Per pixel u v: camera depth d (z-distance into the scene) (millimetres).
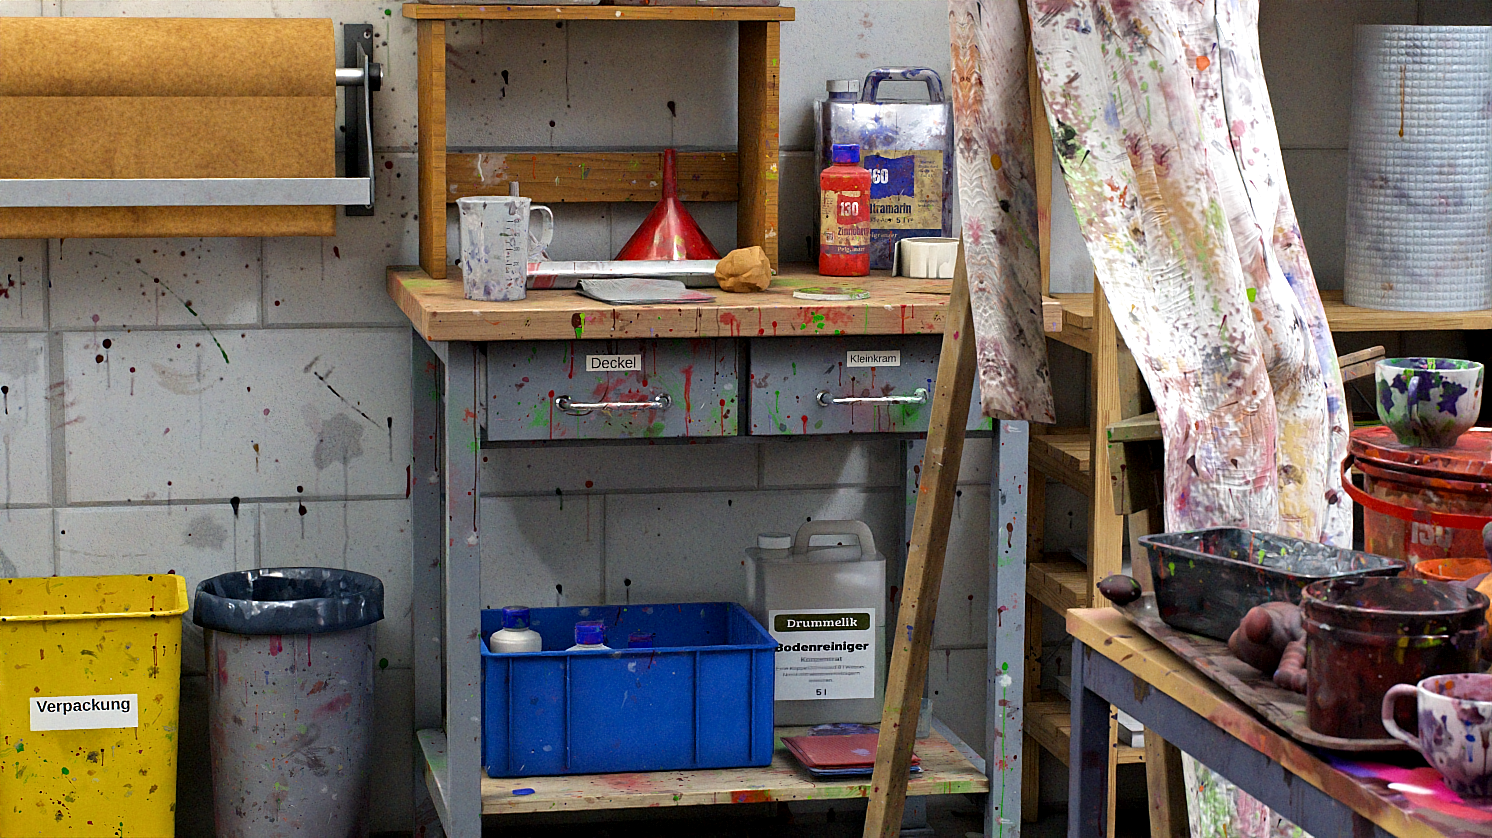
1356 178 4508
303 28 4280
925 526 3474
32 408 4438
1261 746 2251
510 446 4019
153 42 4224
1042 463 4590
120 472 4475
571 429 4013
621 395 4020
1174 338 3051
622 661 4188
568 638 4459
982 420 4118
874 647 4478
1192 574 2528
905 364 4087
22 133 4196
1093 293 4309
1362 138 4497
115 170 4227
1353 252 4590
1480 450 2596
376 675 4588
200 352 4473
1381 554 2622
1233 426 3044
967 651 4762
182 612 4207
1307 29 4726
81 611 4432
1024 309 3194
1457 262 4456
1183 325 3053
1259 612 2355
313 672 4264
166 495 4492
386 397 4534
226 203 4232
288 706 4264
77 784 4218
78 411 4451
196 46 4233
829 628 4465
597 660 4181
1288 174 4753
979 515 4733
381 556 4565
